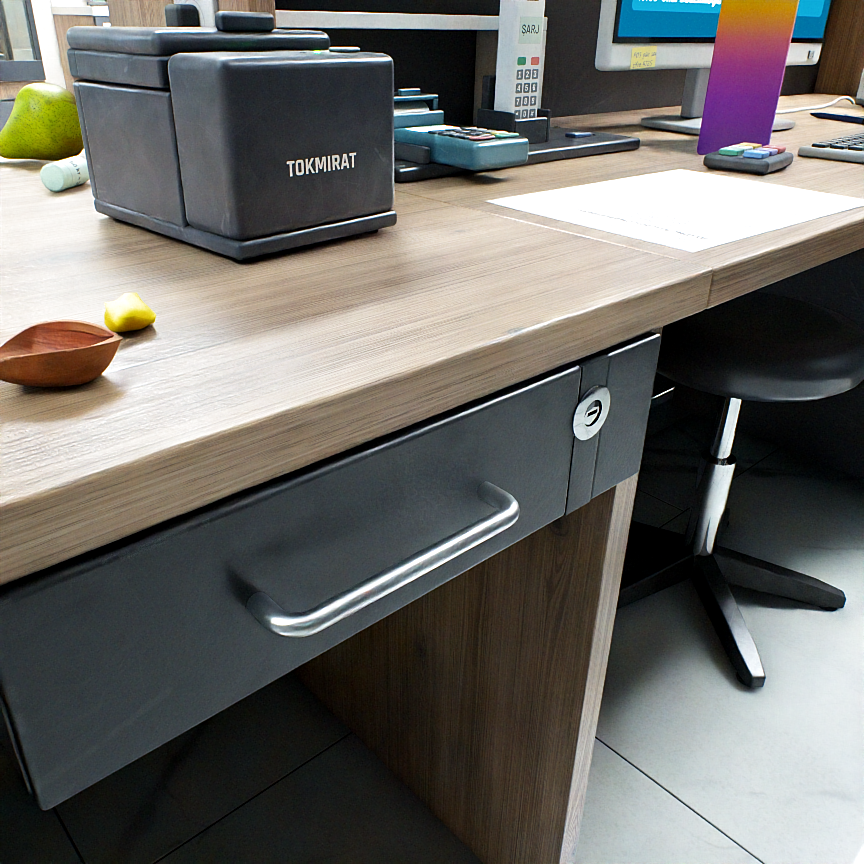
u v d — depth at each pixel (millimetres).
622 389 484
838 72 1841
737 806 999
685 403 1875
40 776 295
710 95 929
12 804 983
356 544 369
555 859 810
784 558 1467
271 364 358
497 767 840
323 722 1106
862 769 1053
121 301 385
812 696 1166
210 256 516
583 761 751
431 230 590
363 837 952
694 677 1195
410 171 756
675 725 1113
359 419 345
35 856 923
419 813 982
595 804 998
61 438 292
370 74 518
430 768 952
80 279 466
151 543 291
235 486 312
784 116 1392
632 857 935
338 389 335
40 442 289
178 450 289
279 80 469
